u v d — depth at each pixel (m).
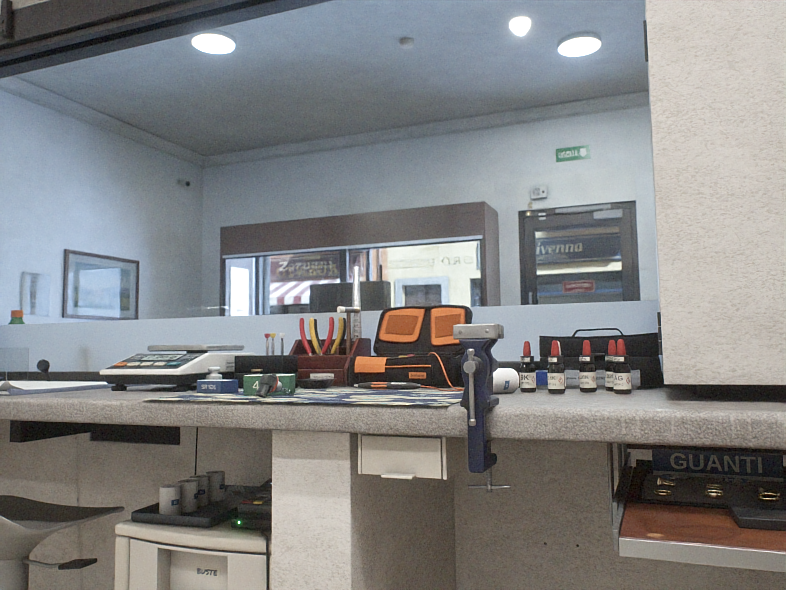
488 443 0.848
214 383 1.126
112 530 1.706
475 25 4.336
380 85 5.298
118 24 1.799
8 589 1.356
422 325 1.400
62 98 5.422
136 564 1.193
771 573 1.153
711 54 0.866
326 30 4.376
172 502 1.239
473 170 6.069
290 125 6.209
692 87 0.872
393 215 5.769
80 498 1.755
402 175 6.333
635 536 0.666
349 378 1.283
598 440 0.767
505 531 1.330
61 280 5.443
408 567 1.114
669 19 0.890
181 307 6.801
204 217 7.178
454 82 5.258
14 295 5.039
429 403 0.863
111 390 1.285
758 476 0.919
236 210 7.027
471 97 5.577
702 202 0.857
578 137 5.734
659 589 1.217
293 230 6.139
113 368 1.255
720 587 1.181
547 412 0.792
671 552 0.646
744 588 1.167
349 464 0.926
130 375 1.236
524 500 1.321
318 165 6.690
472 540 1.354
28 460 1.835
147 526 1.196
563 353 1.200
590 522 1.271
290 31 4.383
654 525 0.705
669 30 0.889
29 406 1.110
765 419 0.705
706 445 0.725
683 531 0.681
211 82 5.195
